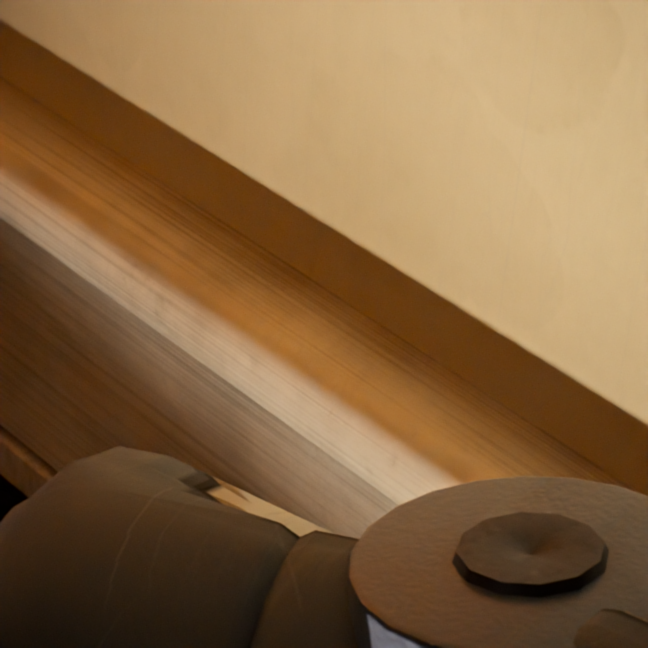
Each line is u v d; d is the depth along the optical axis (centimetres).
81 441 63.0
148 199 56.6
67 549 9.1
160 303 54.3
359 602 8.2
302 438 53.8
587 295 46.2
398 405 49.6
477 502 8.9
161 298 54.2
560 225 46.0
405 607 8.1
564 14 43.5
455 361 50.6
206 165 55.5
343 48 49.4
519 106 45.6
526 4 44.2
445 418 49.1
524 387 49.0
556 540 8.5
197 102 54.8
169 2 54.0
